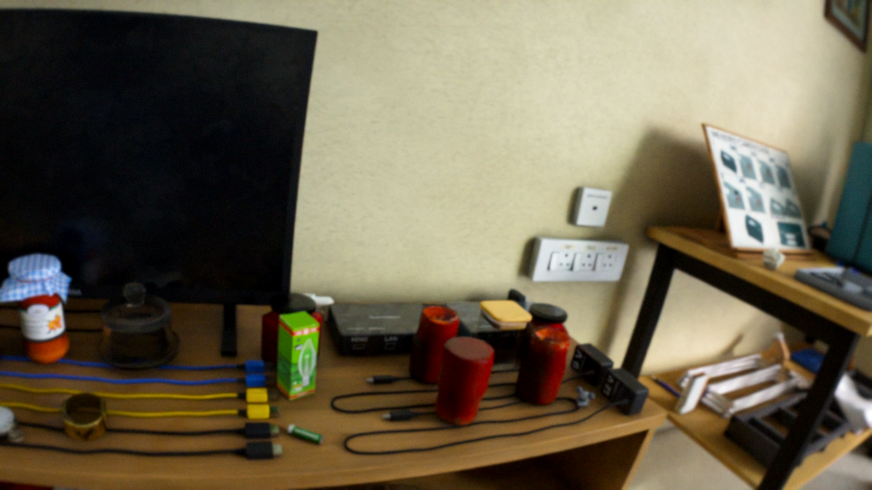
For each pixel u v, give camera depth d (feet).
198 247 2.172
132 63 1.821
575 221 3.466
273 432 1.664
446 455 1.741
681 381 4.077
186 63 1.909
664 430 4.917
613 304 3.953
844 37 4.300
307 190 2.776
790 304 2.605
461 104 2.943
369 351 2.384
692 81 3.558
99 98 1.810
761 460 2.928
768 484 2.496
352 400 2.002
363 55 2.648
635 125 3.470
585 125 3.308
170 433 1.537
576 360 2.526
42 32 1.620
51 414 1.437
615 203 3.620
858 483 3.802
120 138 1.897
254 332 2.416
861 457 4.280
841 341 2.207
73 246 1.943
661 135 3.595
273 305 2.084
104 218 1.967
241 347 2.247
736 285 3.023
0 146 1.683
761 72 3.854
